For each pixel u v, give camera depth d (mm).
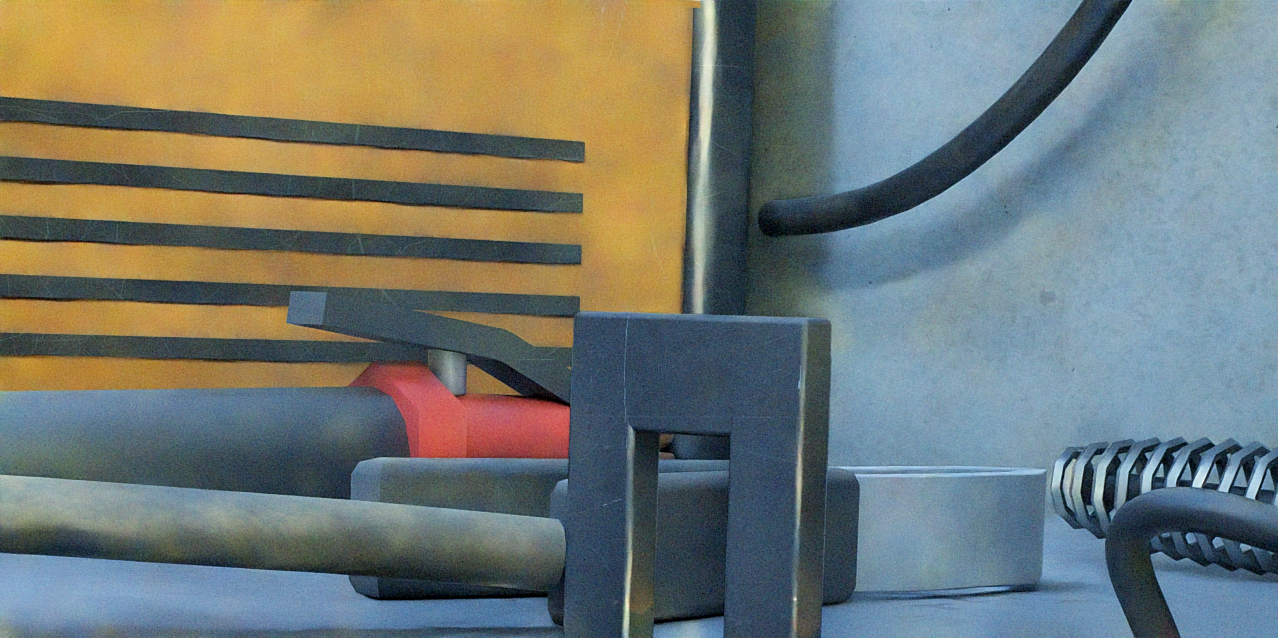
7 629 486
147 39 816
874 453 954
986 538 608
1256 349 820
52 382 809
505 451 741
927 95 928
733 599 379
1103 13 828
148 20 816
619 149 915
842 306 965
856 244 959
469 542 495
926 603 587
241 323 842
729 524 379
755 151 1000
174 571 602
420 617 527
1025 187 893
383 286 869
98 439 664
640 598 395
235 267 839
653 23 918
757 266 1001
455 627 512
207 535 476
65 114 803
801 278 982
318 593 566
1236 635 544
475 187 884
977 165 881
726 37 931
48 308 806
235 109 834
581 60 903
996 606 586
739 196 940
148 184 819
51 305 807
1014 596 609
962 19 914
